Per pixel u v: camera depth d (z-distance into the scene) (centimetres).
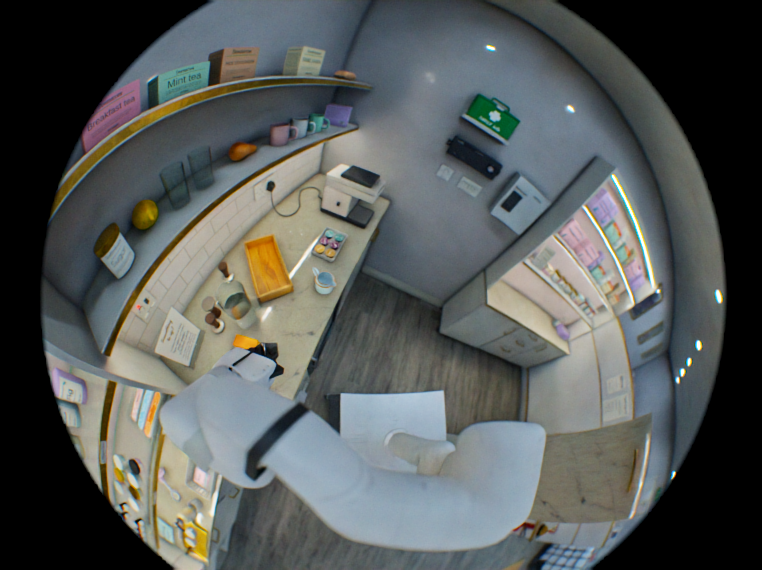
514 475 9.0
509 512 6.8
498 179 93.8
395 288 207.9
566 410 121.2
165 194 27.5
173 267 41.7
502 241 127.6
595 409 88.6
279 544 50.0
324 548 60.2
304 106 62.0
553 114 45.6
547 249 103.9
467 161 88.4
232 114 32.7
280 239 85.1
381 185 90.3
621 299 98.1
